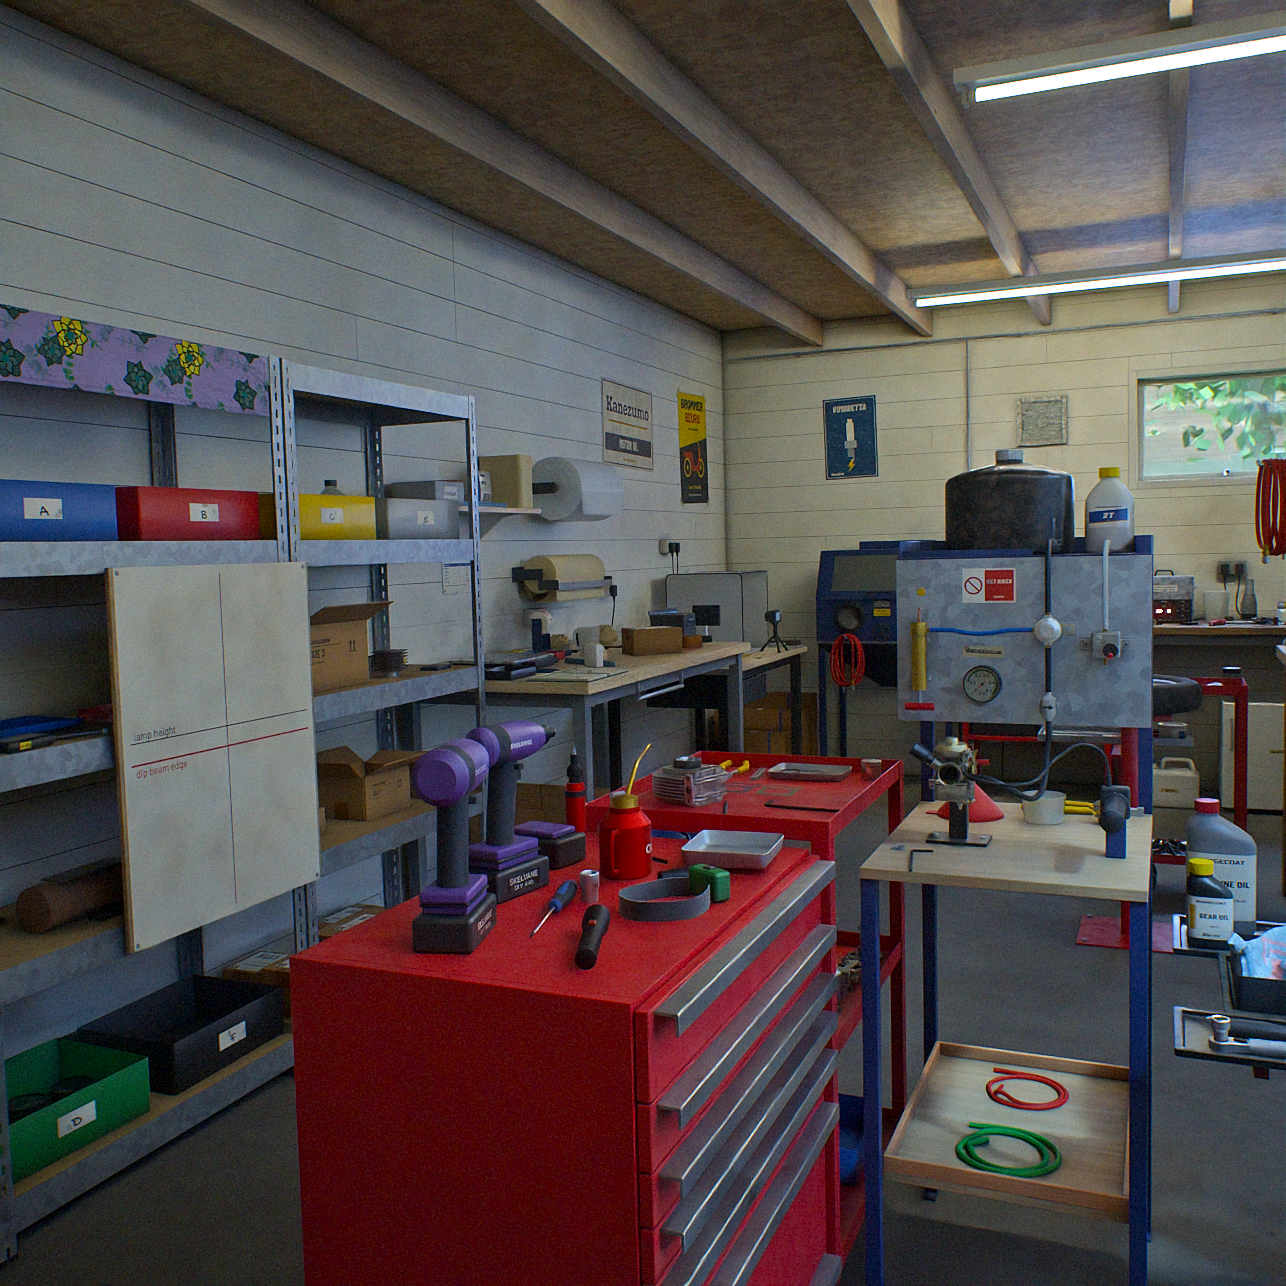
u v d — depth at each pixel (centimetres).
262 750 286.7
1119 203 455.9
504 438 474.5
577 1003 127.6
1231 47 263.7
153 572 255.7
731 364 703.3
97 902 258.3
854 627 632.3
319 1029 141.7
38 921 247.9
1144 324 614.9
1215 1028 169.3
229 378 279.3
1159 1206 236.6
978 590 210.2
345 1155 141.5
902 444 667.8
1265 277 591.9
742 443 704.3
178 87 317.9
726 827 194.4
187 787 264.8
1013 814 224.3
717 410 698.2
